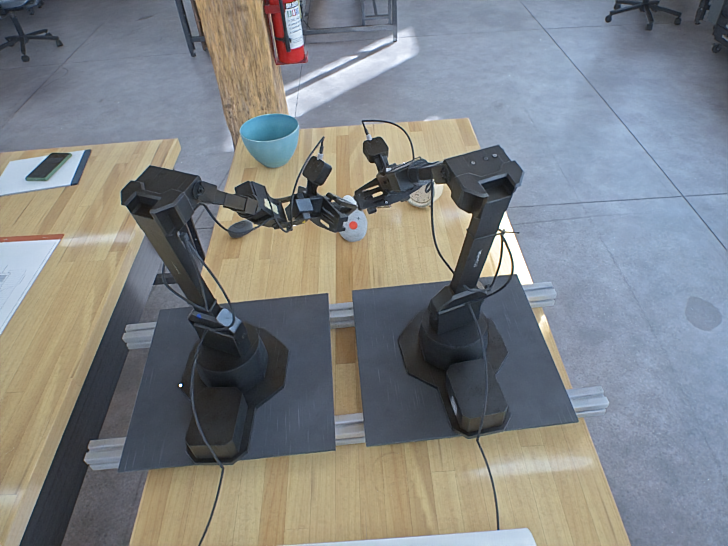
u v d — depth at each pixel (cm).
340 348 111.4
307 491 89.2
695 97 345.4
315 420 94.0
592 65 389.1
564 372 104.2
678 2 487.5
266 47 194.7
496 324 108.1
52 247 140.9
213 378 94.1
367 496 88.1
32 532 102.6
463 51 419.2
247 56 196.6
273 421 94.2
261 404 96.6
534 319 108.6
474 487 88.3
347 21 485.4
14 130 359.7
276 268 130.7
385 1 524.3
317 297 116.3
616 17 462.9
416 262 129.8
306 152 170.7
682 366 191.9
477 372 93.3
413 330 106.9
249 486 90.3
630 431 174.3
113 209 152.9
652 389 185.6
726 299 214.6
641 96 349.4
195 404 91.3
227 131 340.6
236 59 197.1
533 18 468.9
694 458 166.1
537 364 100.4
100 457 91.1
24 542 100.0
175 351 107.0
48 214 152.9
